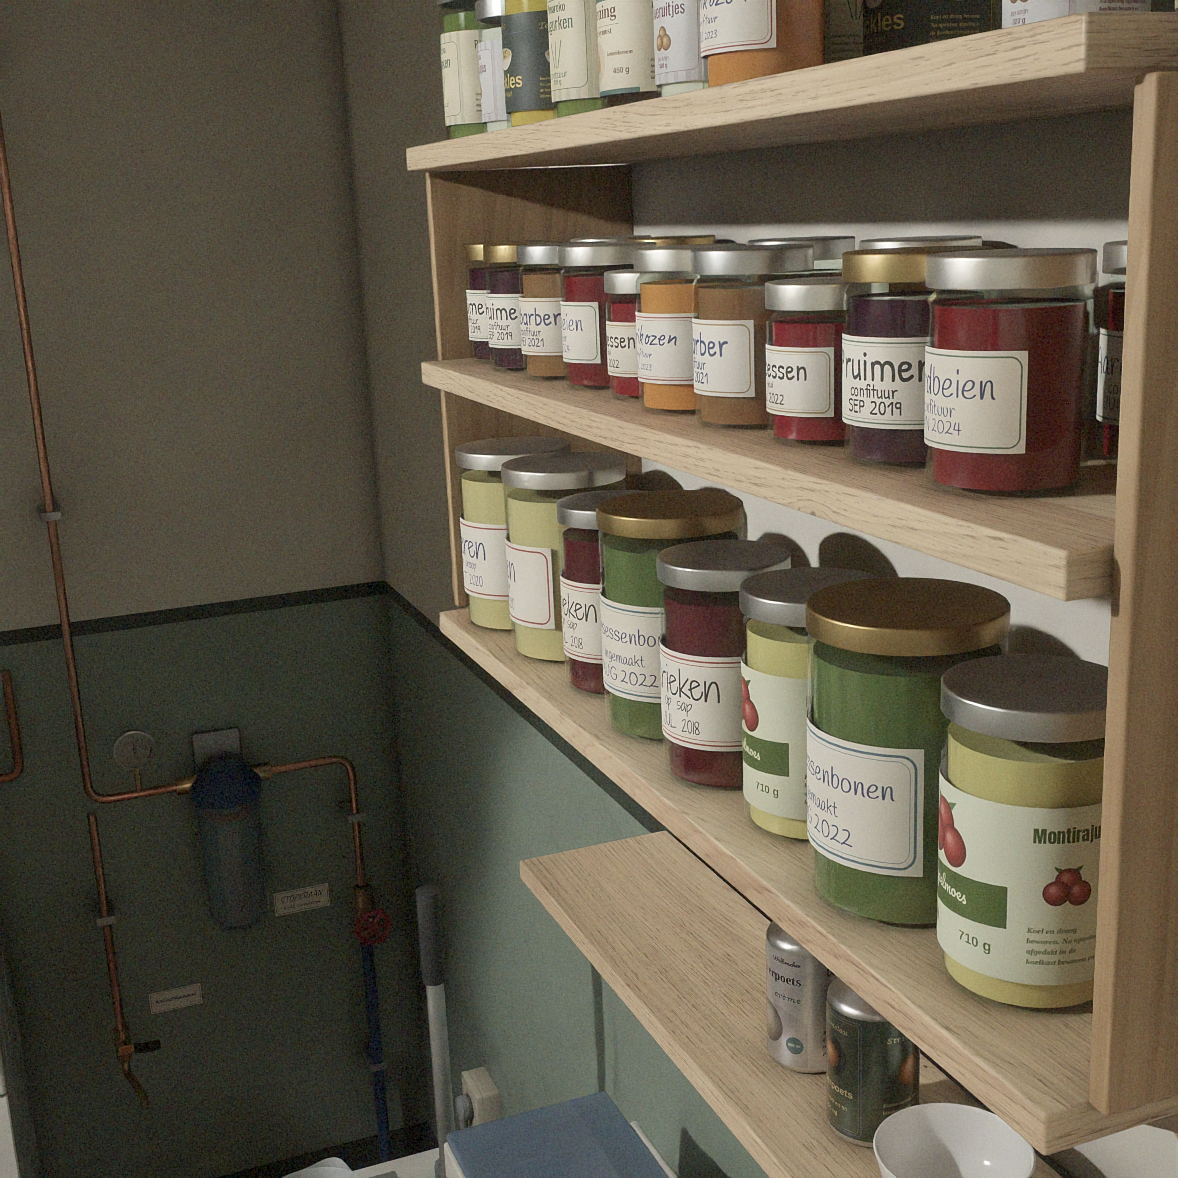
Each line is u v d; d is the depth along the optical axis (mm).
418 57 2004
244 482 2495
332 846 2695
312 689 2617
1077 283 626
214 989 2670
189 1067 2685
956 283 634
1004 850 667
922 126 882
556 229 1387
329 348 2499
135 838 2557
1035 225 875
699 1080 1093
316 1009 2754
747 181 1195
